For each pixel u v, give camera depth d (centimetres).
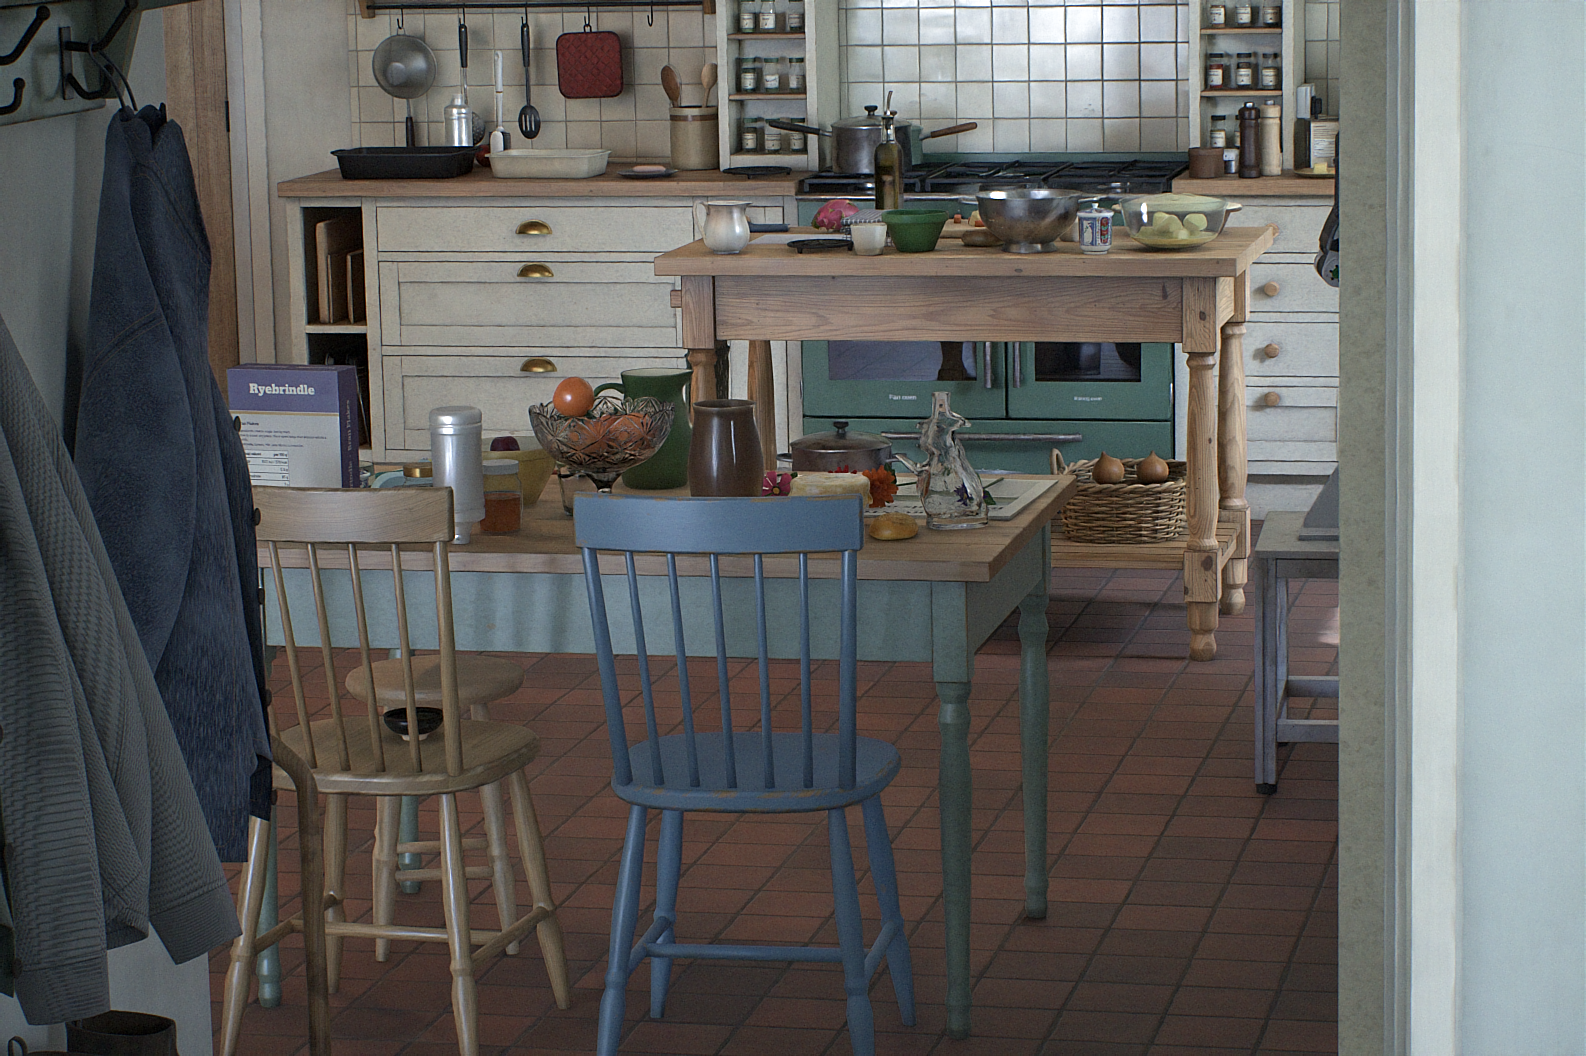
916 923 683.2
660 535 571.1
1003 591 637.3
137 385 387.0
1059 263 879.2
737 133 1121.1
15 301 384.3
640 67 1144.4
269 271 1179.6
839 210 941.2
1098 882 707.2
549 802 775.1
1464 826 214.8
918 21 1124.2
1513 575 211.9
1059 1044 613.3
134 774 354.4
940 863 722.6
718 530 568.9
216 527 391.8
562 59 1139.6
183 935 363.3
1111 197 1052.2
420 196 1101.6
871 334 896.7
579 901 702.2
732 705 858.2
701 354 906.1
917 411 1080.4
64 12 390.0
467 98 1149.0
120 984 412.4
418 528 583.7
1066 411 1071.2
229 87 1172.9
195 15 1172.9
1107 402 1068.3
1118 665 890.4
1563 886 214.1
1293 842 731.9
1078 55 1115.7
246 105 1172.5
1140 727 828.4
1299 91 1082.6
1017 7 1117.3
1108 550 904.7
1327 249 783.8
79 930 348.4
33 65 383.1
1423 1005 215.5
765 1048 614.6
